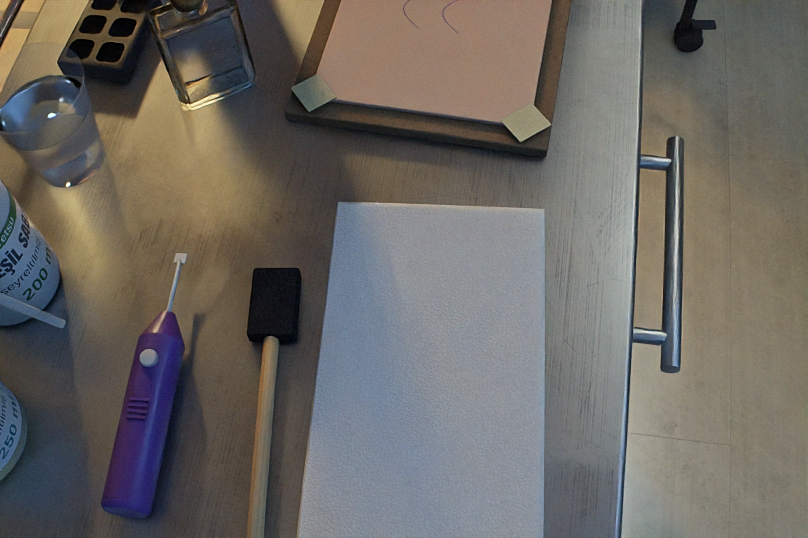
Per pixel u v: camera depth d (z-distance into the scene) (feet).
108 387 1.493
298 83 1.740
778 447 4.216
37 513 1.398
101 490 1.411
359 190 1.650
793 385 4.356
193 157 1.703
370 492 1.389
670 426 4.294
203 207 1.649
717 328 4.517
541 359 1.478
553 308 1.523
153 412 1.394
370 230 1.606
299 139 1.710
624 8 1.830
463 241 1.587
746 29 5.429
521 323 1.509
